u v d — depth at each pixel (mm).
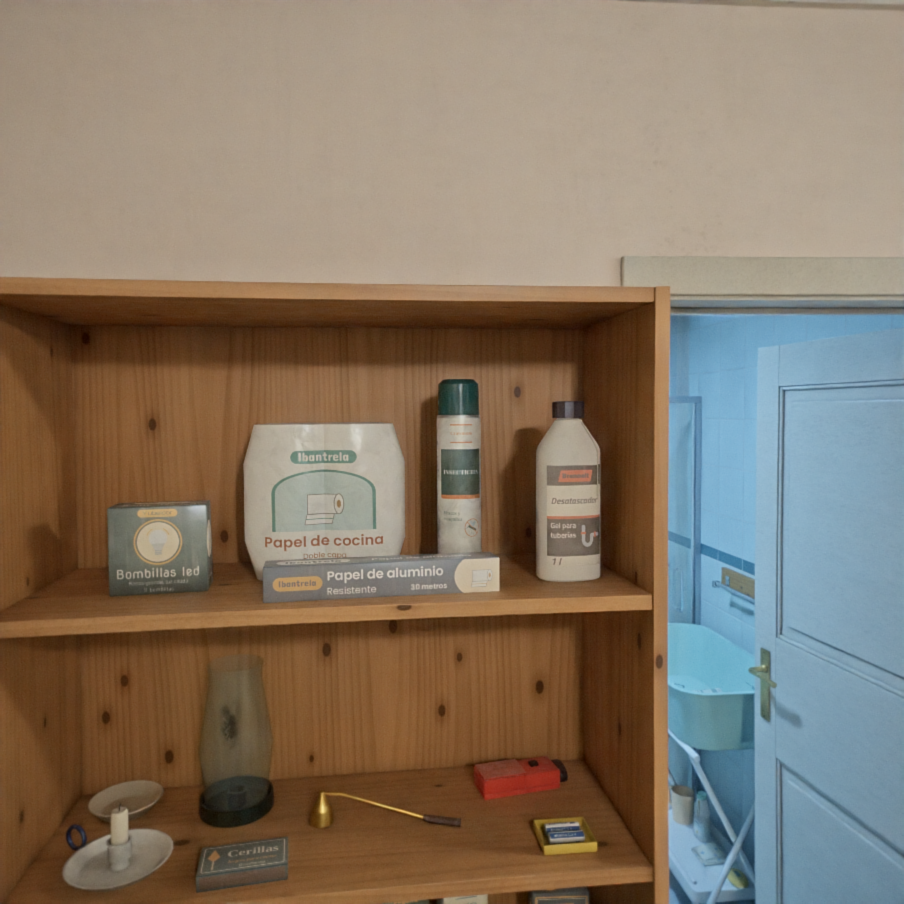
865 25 1309
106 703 1207
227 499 1213
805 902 2172
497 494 1265
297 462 1058
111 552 999
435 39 1225
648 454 990
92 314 1050
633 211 1278
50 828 1090
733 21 1281
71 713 1164
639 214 1279
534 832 1082
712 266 1287
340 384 1225
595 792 1192
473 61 1234
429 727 1272
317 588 966
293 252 1215
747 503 2938
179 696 1220
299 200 1212
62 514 1132
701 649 3185
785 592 2223
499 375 1255
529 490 1271
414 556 1016
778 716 2253
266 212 1207
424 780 1232
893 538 1809
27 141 1161
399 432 1240
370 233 1228
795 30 1295
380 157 1224
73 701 1172
